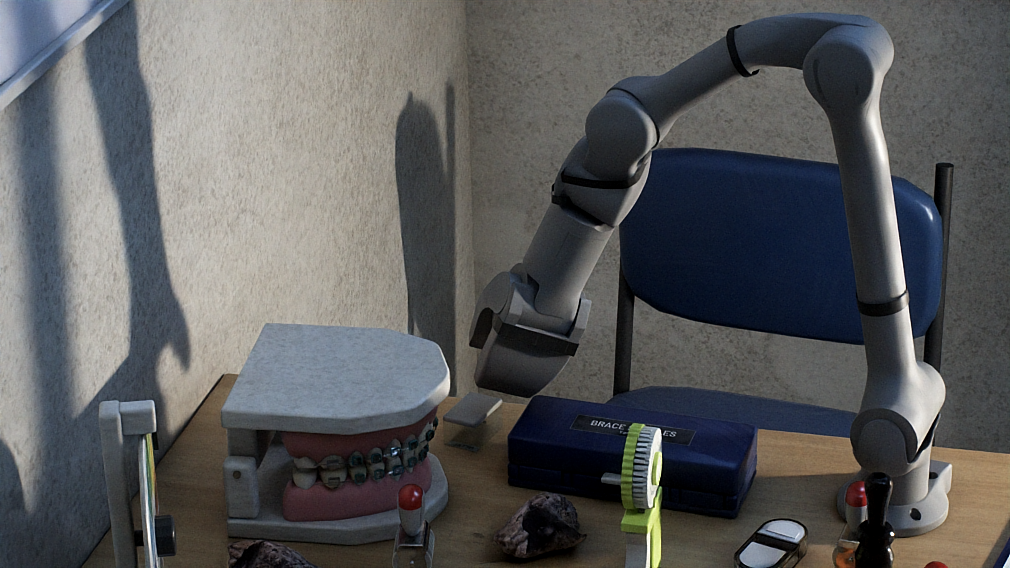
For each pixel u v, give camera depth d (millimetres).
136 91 2233
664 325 3515
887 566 2054
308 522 2217
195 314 2438
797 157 3344
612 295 3516
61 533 2150
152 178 2292
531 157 3453
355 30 2882
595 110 2163
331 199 2850
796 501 2265
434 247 3328
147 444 1966
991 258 3333
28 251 2031
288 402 2175
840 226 2831
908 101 3264
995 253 3328
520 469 2292
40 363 2075
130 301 2265
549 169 3454
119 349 2248
